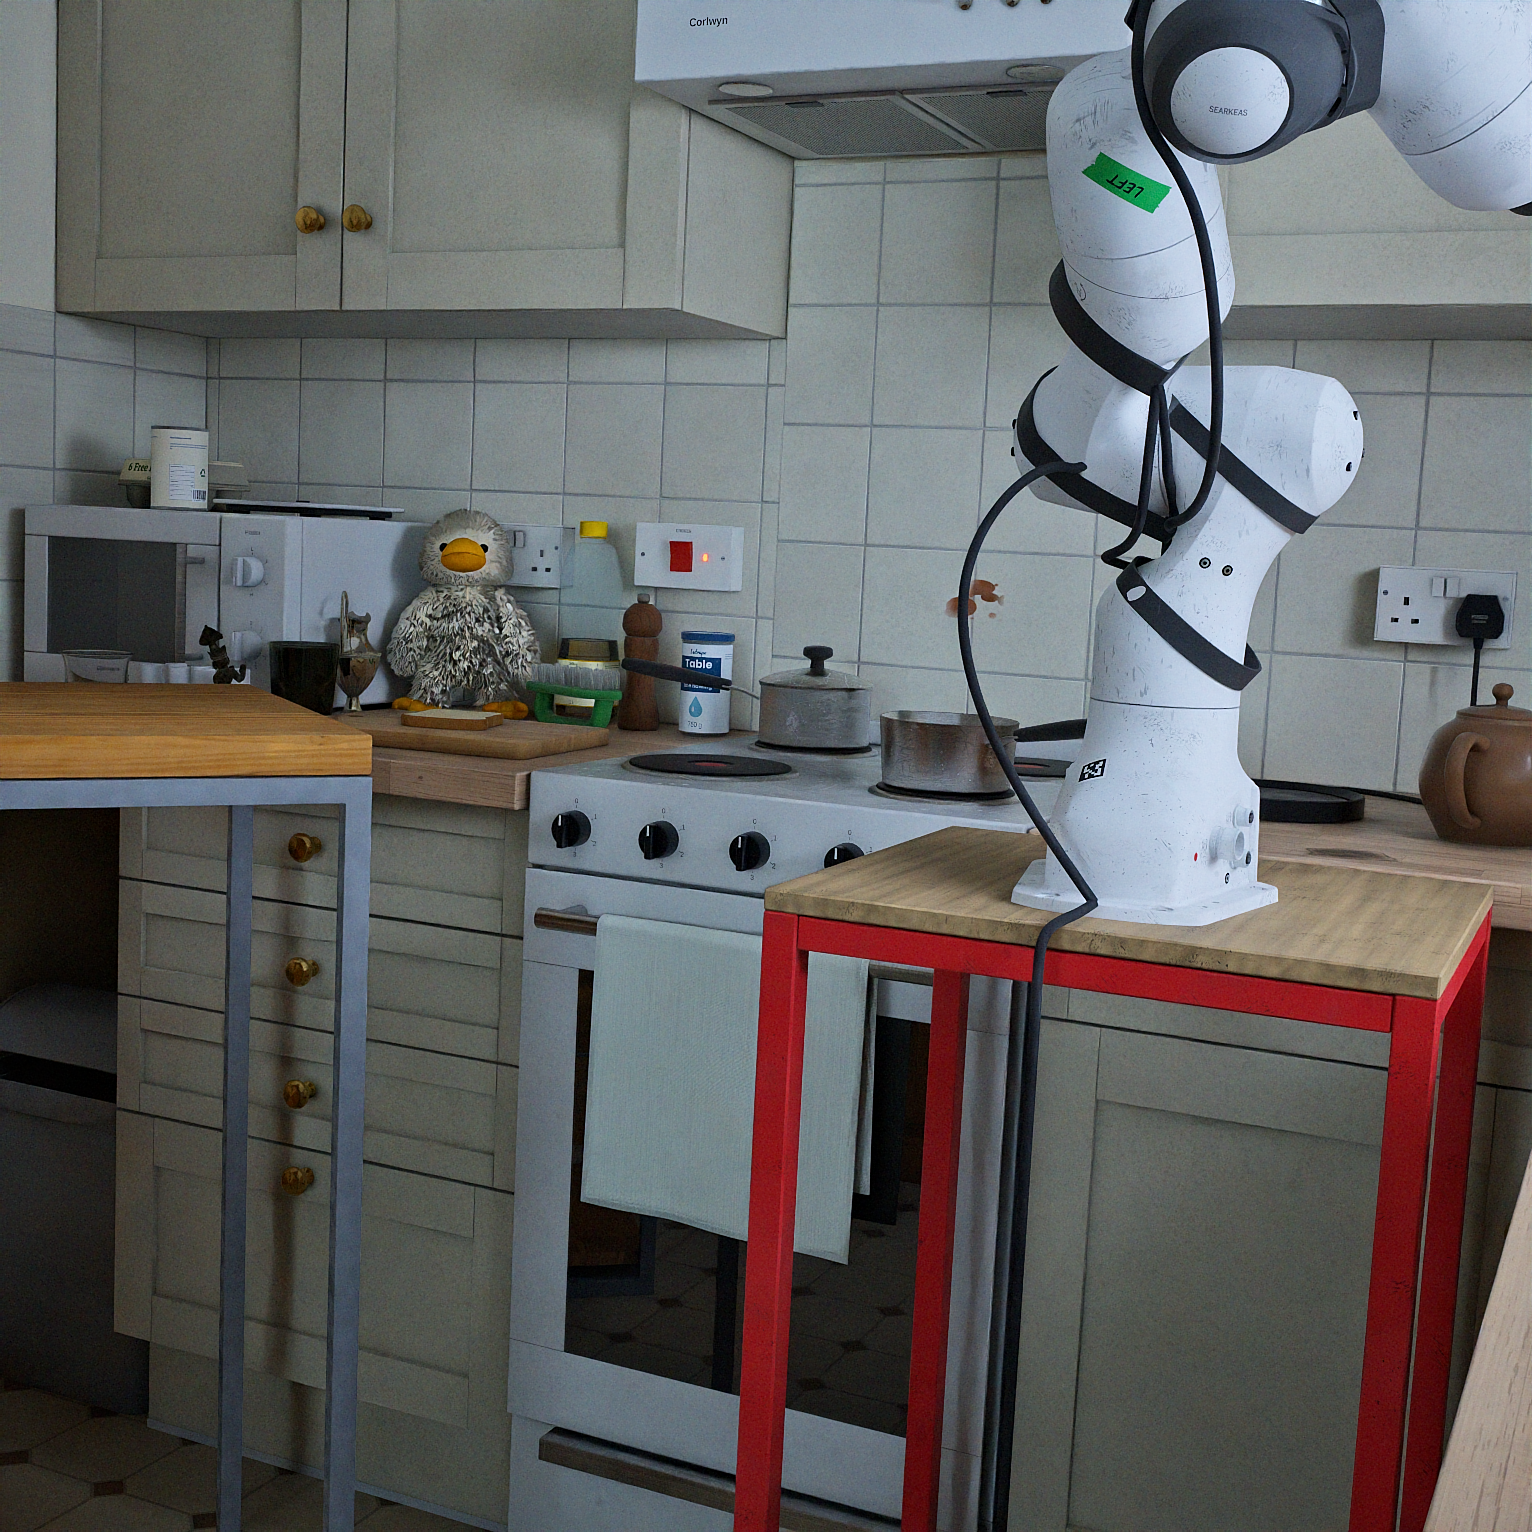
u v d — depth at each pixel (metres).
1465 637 2.204
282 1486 2.375
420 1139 2.218
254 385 2.939
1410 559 2.259
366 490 2.869
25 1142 2.555
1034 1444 1.927
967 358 2.464
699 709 2.528
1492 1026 1.720
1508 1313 0.691
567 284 2.351
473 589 2.593
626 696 2.579
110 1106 2.475
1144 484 1.371
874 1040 1.887
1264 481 1.371
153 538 2.531
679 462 2.648
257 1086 2.317
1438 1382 1.597
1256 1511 1.846
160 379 2.884
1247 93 1.126
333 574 2.529
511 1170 2.164
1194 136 1.157
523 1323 2.135
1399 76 1.161
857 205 2.510
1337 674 2.304
